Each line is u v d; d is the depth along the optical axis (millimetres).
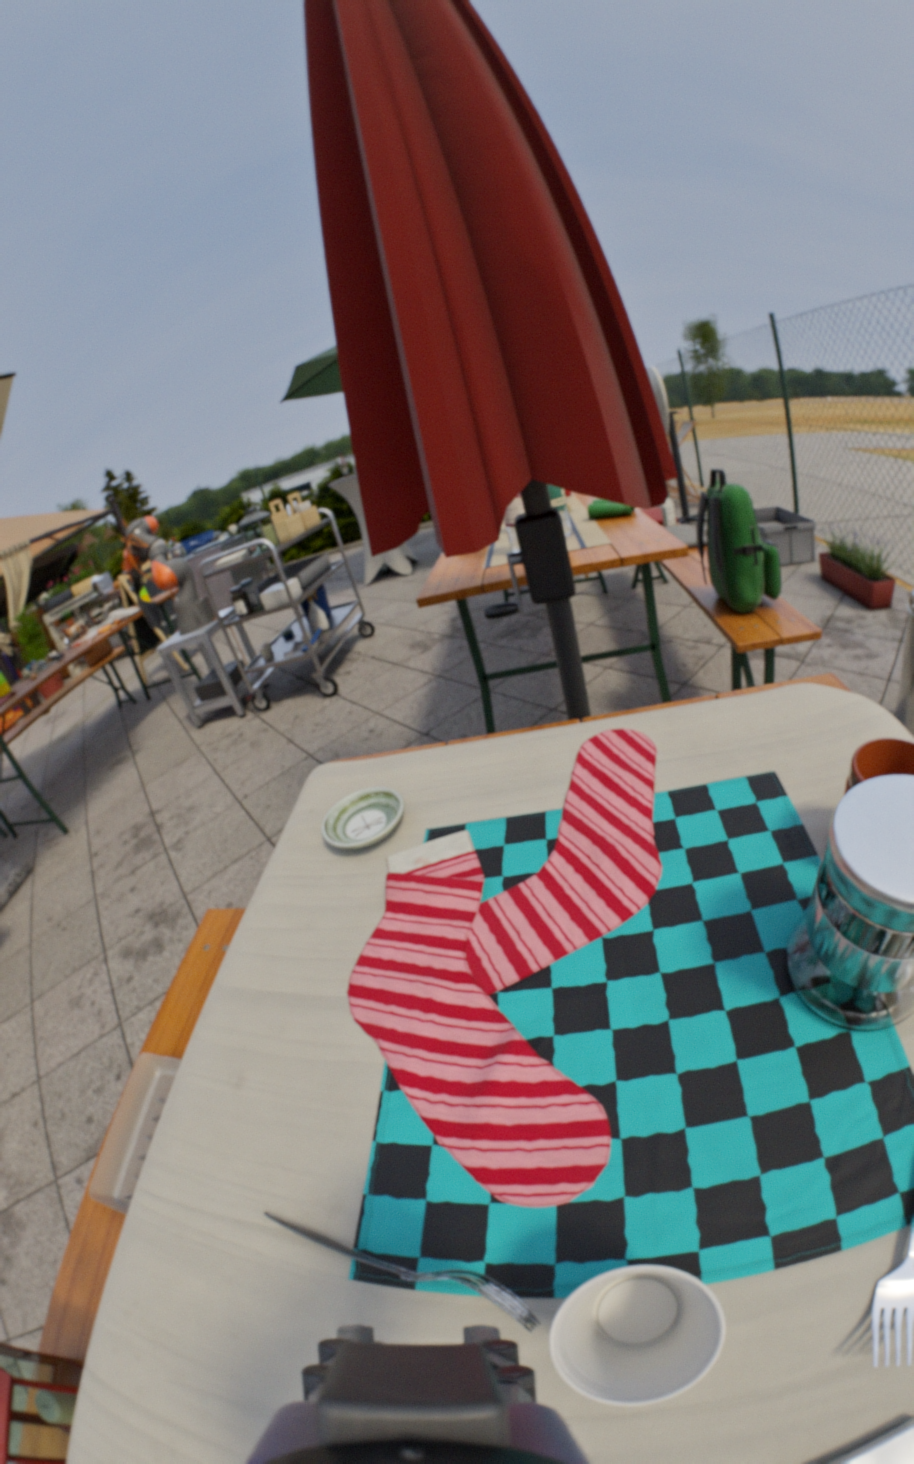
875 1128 188
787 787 456
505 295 549
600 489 640
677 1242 176
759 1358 98
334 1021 360
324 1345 80
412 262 503
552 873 445
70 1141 824
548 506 837
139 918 1612
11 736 2641
